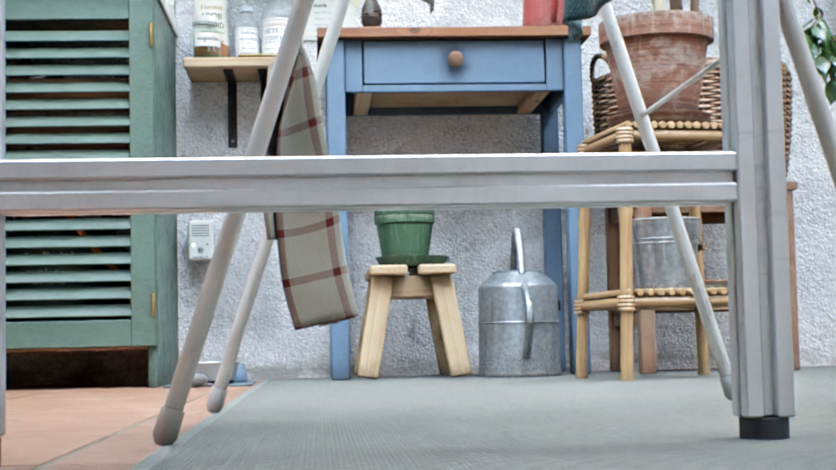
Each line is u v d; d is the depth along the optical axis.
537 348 3.005
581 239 2.820
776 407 1.067
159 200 1.041
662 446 1.020
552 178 1.073
